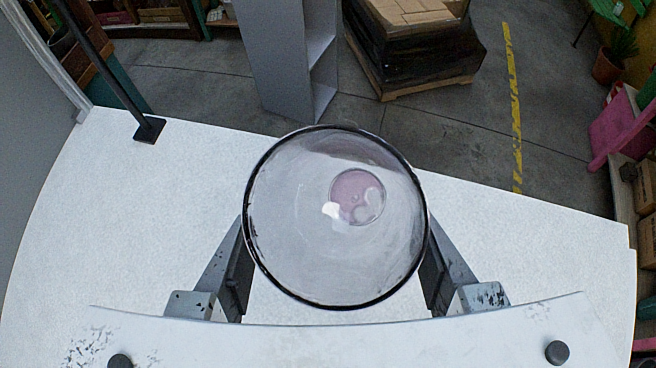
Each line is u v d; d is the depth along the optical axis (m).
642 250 1.010
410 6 1.364
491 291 0.081
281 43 1.175
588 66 1.867
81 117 0.614
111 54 0.809
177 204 0.526
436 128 1.603
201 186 0.540
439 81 1.651
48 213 0.523
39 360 0.384
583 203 1.394
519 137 1.574
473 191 0.522
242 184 0.539
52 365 0.384
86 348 0.053
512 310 0.063
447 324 0.062
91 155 0.581
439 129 1.600
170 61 1.911
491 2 2.157
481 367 0.052
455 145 1.557
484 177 1.477
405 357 0.056
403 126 1.611
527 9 2.150
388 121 1.626
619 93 1.254
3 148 0.415
